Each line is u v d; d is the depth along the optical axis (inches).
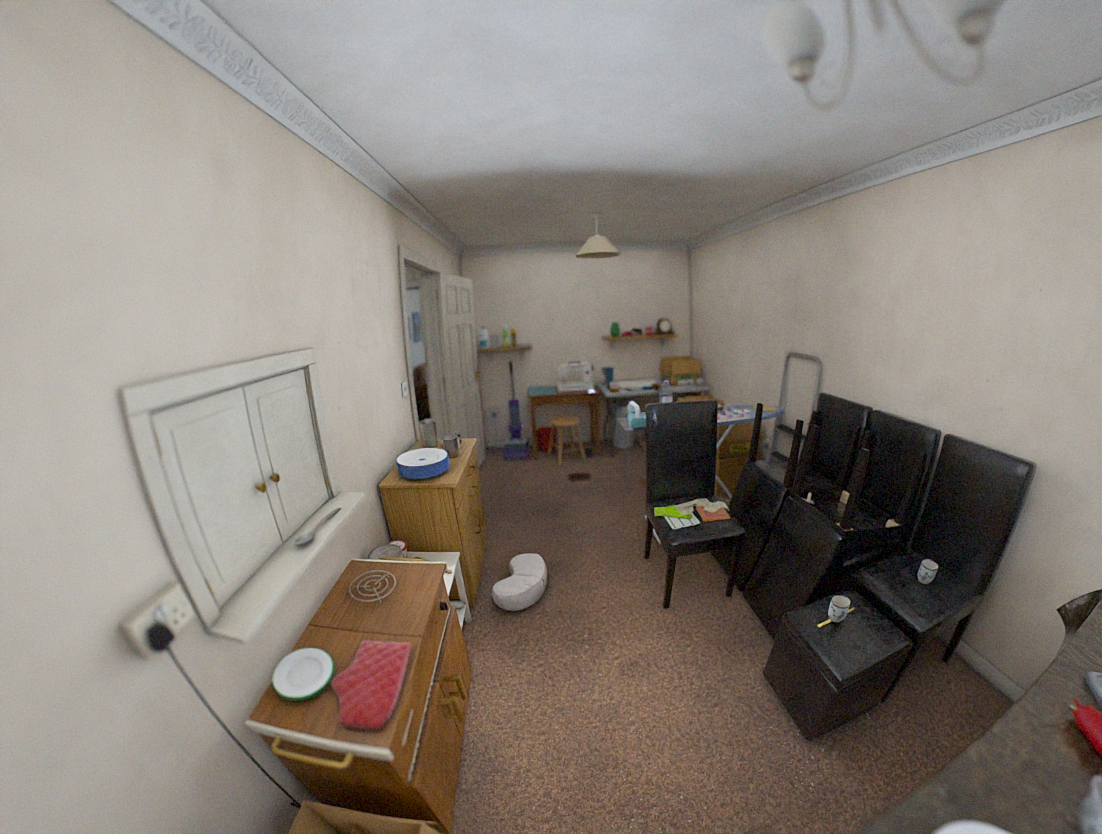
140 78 14.70
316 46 26.65
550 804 32.23
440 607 45.80
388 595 42.06
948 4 9.48
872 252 65.27
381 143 53.86
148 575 17.31
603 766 37.85
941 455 46.55
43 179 10.06
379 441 70.65
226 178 27.70
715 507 77.14
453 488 67.61
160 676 15.27
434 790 26.33
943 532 43.38
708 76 38.83
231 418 30.75
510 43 32.99
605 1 26.40
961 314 44.81
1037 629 25.99
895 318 61.36
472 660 59.55
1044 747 10.00
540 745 41.96
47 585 9.79
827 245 80.05
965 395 45.02
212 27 18.27
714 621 65.35
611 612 72.04
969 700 29.52
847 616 41.44
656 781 34.45
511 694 51.98
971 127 32.60
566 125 55.32
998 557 32.43
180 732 14.80
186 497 23.30
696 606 70.66
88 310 14.53
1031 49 16.07
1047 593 25.95
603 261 169.07
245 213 31.75
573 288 170.44
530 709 48.87
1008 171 30.46
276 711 22.21
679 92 43.76
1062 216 24.35
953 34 18.90
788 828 23.74
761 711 42.49
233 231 30.19
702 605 70.66
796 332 98.22
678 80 40.65
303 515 42.08
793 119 46.60
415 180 74.18
